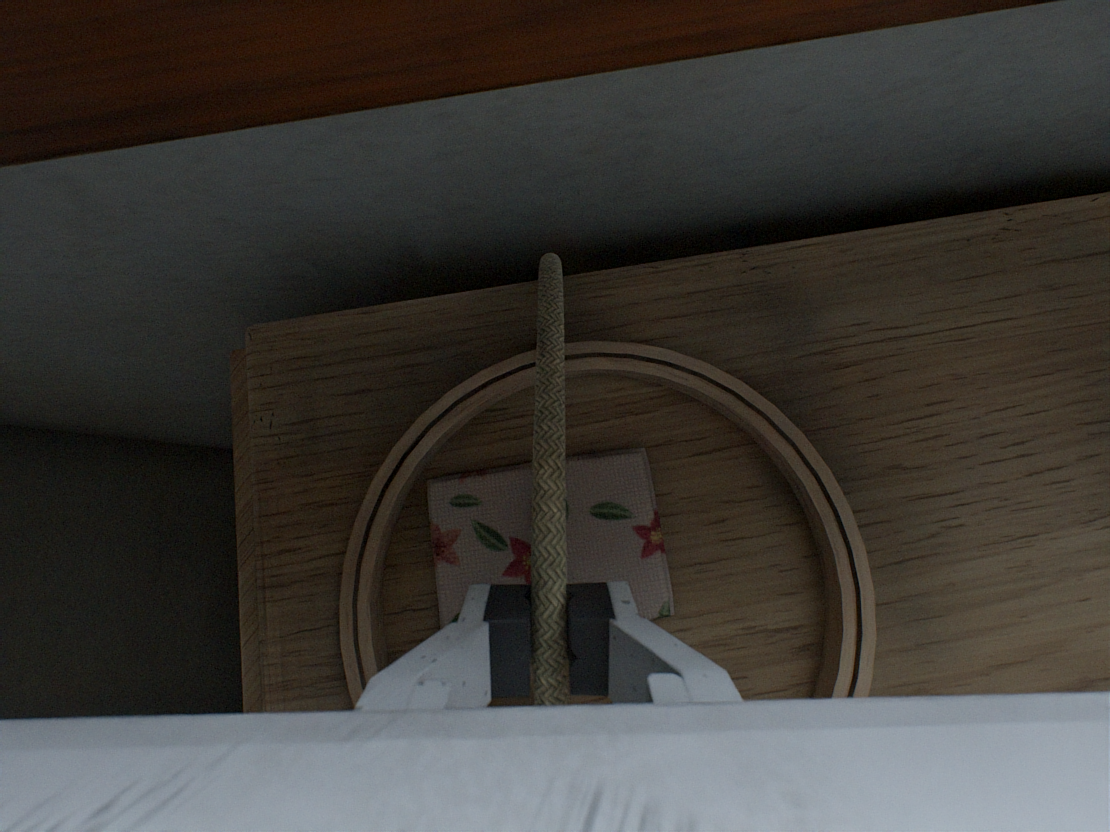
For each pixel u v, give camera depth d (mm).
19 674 326
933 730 54
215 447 541
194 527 494
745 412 143
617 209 186
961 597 141
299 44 87
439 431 145
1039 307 154
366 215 166
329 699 142
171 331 233
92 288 185
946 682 138
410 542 149
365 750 51
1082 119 174
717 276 159
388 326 160
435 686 71
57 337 221
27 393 286
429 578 147
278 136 127
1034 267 157
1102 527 143
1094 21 130
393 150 138
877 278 158
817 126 156
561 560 99
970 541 144
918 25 123
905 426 150
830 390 152
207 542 508
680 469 150
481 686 89
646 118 141
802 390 153
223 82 92
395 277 213
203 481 516
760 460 149
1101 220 159
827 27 100
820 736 53
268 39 85
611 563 137
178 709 443
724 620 142
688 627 142
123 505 420
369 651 135
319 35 86
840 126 157
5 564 327
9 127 94
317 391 157
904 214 227
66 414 338
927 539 144
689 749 51
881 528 145
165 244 165
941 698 60
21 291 180
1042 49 137
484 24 88
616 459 143
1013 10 123
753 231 221
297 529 150
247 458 178
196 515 499
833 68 133
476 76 99
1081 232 158
